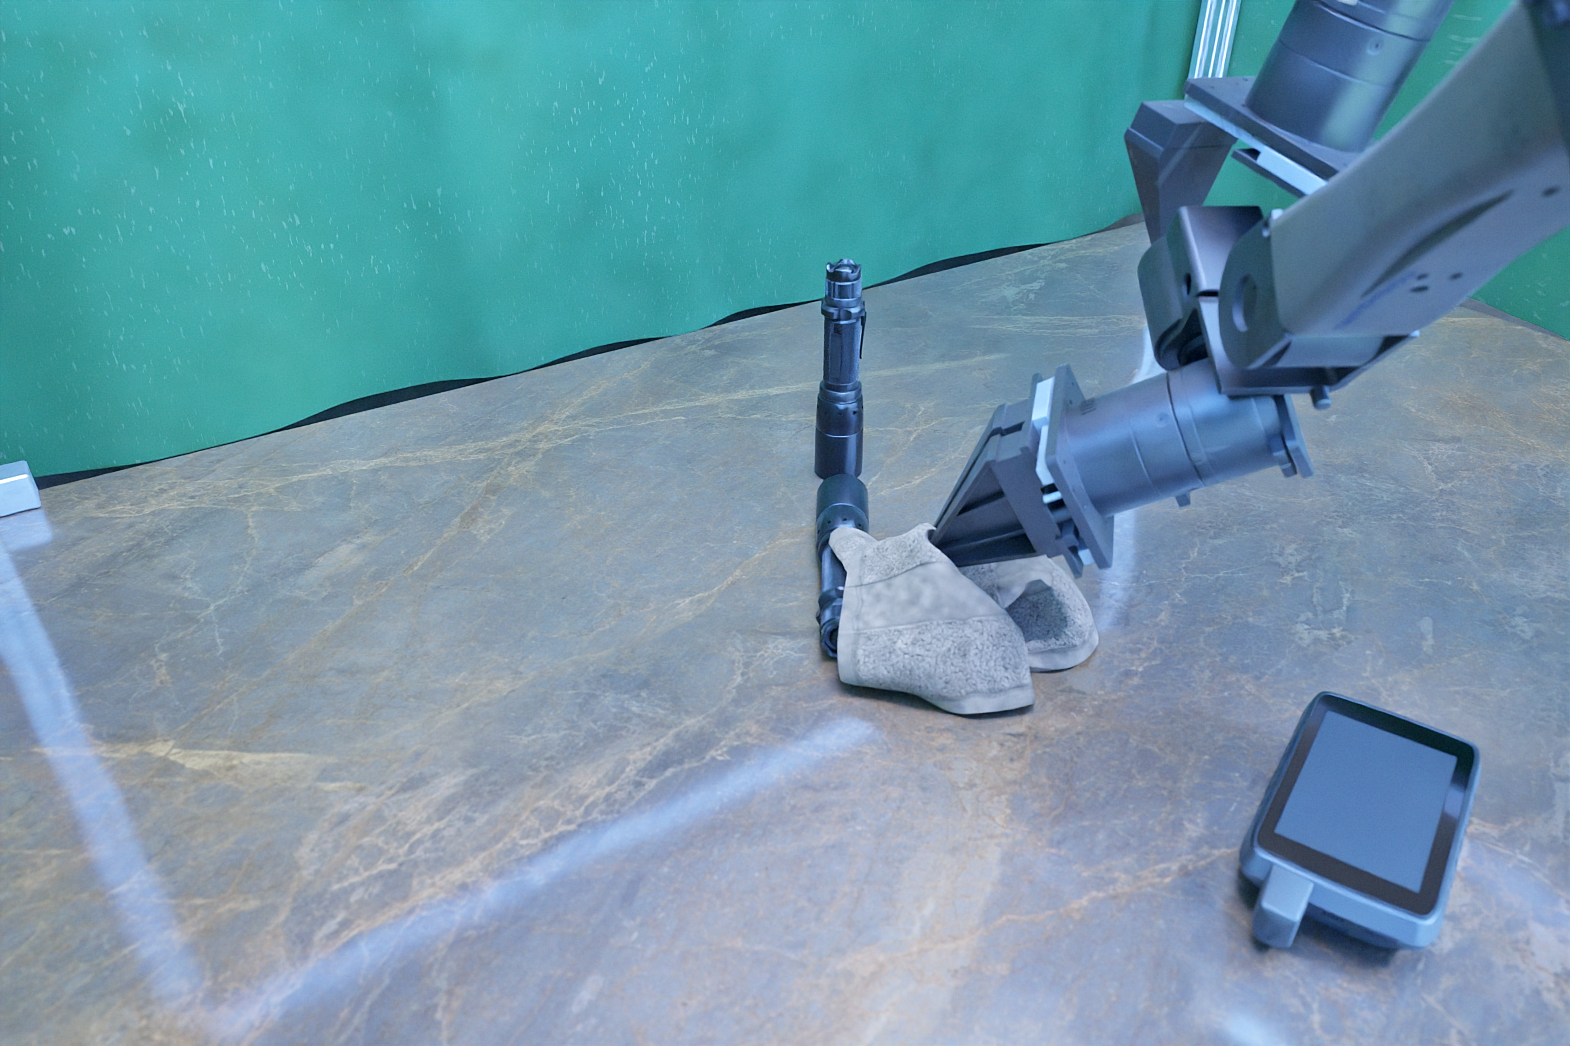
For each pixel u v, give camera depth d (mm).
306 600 725
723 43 991
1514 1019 478
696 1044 468
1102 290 1180
